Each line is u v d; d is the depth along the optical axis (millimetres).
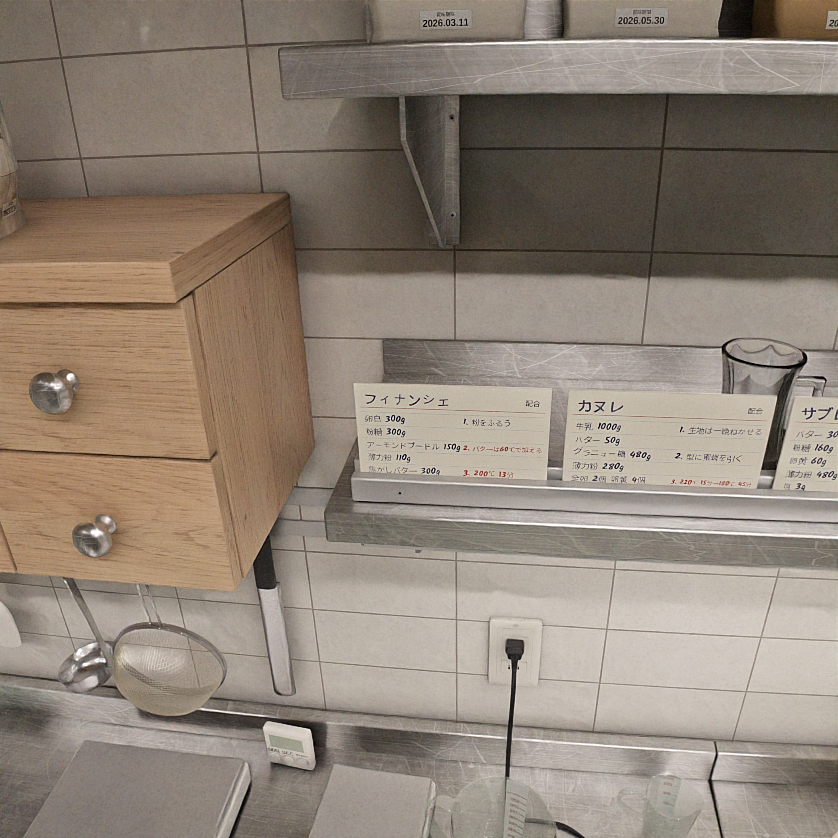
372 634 999
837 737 980
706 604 903
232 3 662
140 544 620
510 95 669
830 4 484
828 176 662
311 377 830
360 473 574
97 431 572
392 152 706
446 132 687
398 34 496
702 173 677
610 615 930
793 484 534
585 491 546
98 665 1080
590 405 525
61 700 1111
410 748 1050
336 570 955
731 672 949
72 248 535
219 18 669
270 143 717
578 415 530
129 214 655
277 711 1067
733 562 539
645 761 1002
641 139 671
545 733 1020
